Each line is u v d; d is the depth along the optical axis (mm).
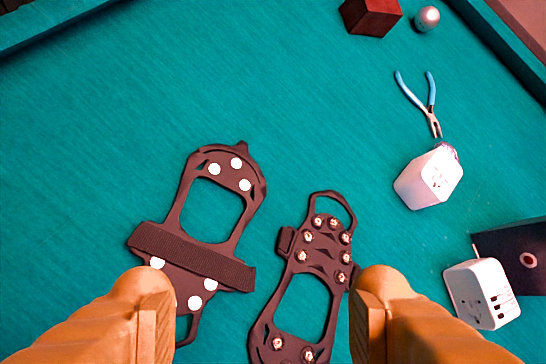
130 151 335
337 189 423
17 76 315
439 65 608
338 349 356
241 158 372
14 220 278
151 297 123
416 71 573
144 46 379
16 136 298
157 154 345
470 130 582
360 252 407
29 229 280
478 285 405
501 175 576
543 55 704
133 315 106
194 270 310
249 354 318
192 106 379
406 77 556
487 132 601
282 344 327
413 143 510
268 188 384
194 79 391
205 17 427
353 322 137
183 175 340
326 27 515
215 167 355
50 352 78
